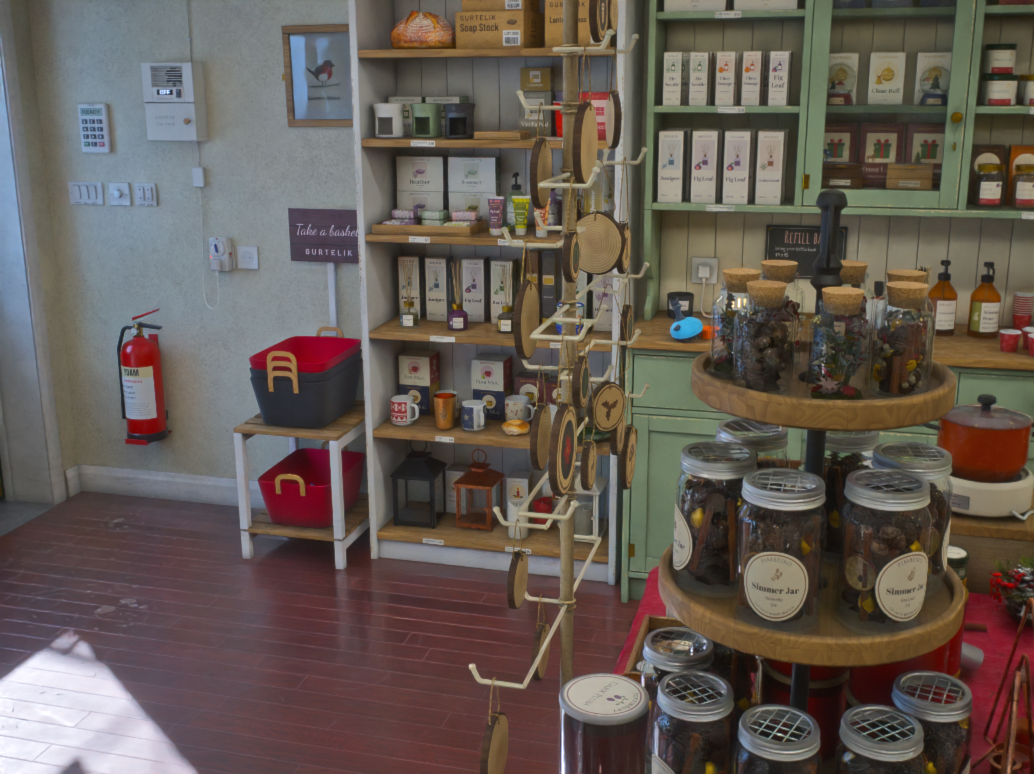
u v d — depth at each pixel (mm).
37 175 4356
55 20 4229
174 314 4410
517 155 3876
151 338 4459
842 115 3574
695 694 1300
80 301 4506
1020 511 2059
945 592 1221
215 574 3924
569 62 1144
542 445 1253
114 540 4215
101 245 4418
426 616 3612
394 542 4021
